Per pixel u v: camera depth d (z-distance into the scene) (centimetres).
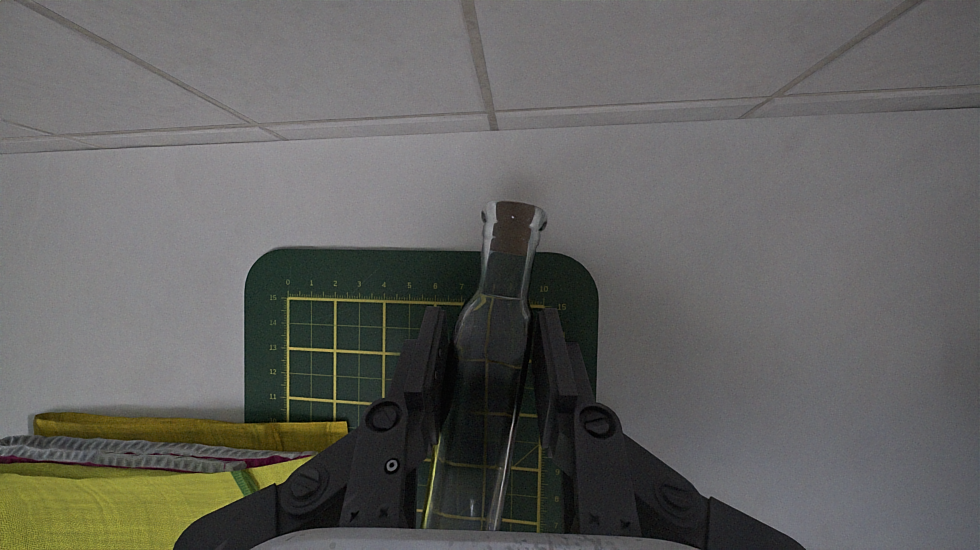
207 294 17.7
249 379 17.2
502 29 9.1
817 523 14.3
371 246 16.5
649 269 14.9
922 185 13.5
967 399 13.5
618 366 15.2
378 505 7.1
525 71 11.0
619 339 15.1
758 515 14.6
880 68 10.7
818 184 14.0
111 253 18.4
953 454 13.6
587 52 10.0
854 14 8.4
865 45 9.6
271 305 16.9
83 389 18.9
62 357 19.0
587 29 9.0
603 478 7.5
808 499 14.3
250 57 10.3
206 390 17.9
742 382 14.5
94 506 16.4
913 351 13.7
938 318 13.5
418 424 9.2
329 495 7.7
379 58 10.3
